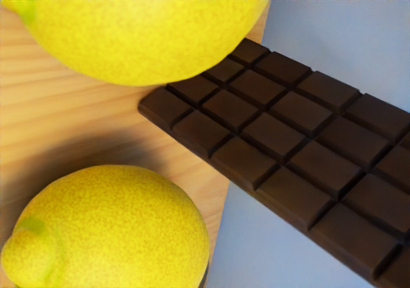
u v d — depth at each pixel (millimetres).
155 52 133
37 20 129
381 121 188
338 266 295
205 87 224
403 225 155
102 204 178
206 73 232
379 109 192
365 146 181
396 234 156
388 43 237
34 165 205
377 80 246
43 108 195
